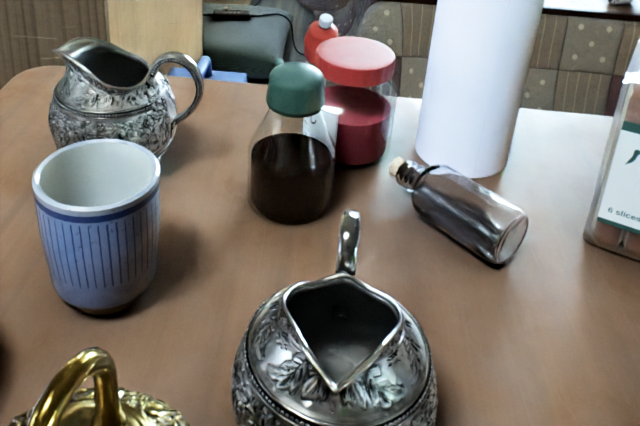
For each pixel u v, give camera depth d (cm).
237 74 152.0
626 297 42.2
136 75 53.8
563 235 47.3
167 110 49.1
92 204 41.0
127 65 52.9
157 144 48.6
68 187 39.6
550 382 36.3
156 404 23.7
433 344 38.1
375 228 46.8
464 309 40.6
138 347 36.8
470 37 48.2
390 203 49.4
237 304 39.9
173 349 36.8
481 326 39.5
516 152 56.6
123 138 46.6
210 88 63.6
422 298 41.2
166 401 33.9
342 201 49.3
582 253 45.7
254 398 27.9
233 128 57.4
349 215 32.6
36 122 56.5
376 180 51.9
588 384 36.3
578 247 46.2
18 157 51.9
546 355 37.8
